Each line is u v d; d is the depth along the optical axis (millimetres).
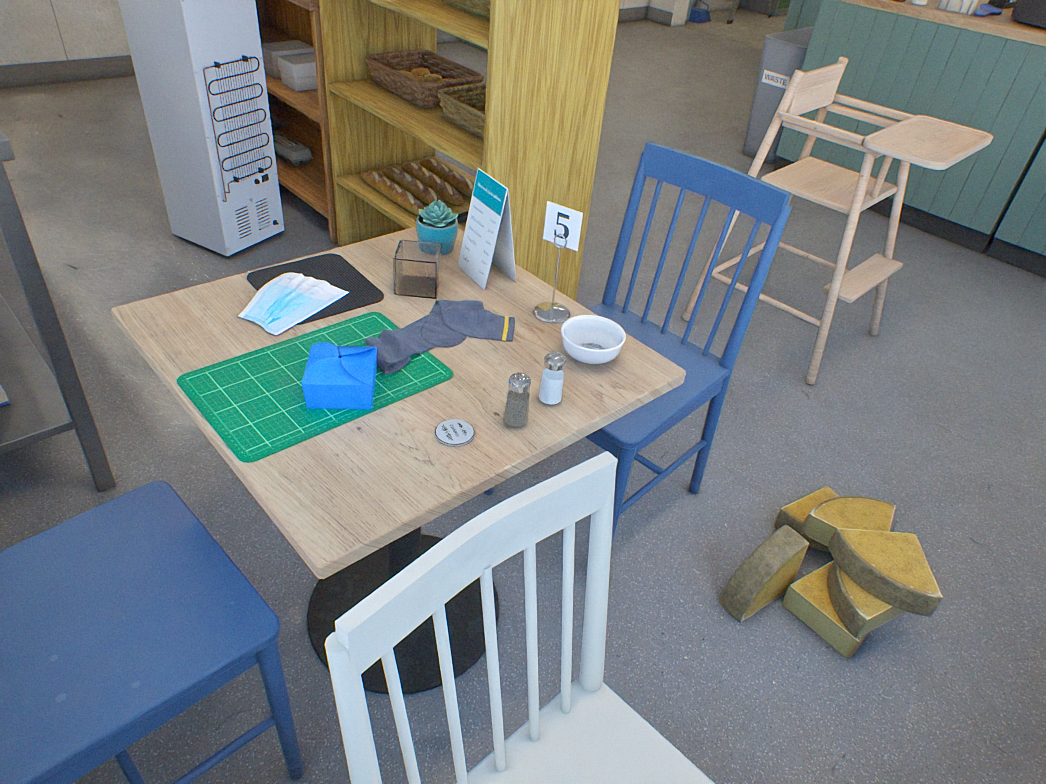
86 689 1054
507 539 829
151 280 2757
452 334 1306
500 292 1442
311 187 3231
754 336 2808
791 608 1817
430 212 1499
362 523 955
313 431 1081
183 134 2680
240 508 1932
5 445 1736
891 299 3126
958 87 3365
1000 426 2491
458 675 1609
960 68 3335
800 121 2334
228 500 1950
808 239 3529
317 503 976
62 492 1927
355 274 1442
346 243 3087
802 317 2540
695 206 3729
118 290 2685
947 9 3356
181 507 1324
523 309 1400
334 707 1536
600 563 975
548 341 1322
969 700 1678
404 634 758
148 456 2051
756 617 1800
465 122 2409
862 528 1869
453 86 2564
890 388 2612
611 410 1182
